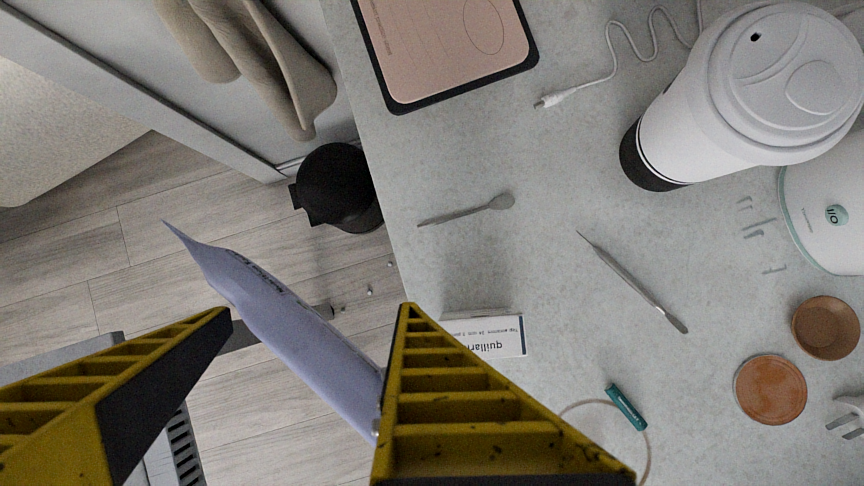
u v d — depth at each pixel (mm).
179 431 499
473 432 76
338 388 126
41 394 99
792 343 397
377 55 436
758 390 393
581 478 64
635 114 423
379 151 436
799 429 391
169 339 122
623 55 428
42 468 78
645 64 426
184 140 956
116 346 117
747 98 248
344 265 1355
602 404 403
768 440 392
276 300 136
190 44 602
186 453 499
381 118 438
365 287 1345
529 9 438
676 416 398
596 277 413
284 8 677
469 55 430
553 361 409
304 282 1359
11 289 1417
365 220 1181
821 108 244
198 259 140
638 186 415
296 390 1334
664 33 427
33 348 1396
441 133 433
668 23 428
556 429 77
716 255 407
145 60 698
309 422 1323
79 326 1393
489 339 332
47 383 98
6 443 77
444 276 422
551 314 413
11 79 1062
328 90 843
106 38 631
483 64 428
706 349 401
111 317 1388
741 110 249
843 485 385
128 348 120
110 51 657
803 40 249
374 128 438
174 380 117
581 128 425
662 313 403
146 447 105
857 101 245
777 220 407
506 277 418
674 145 312
